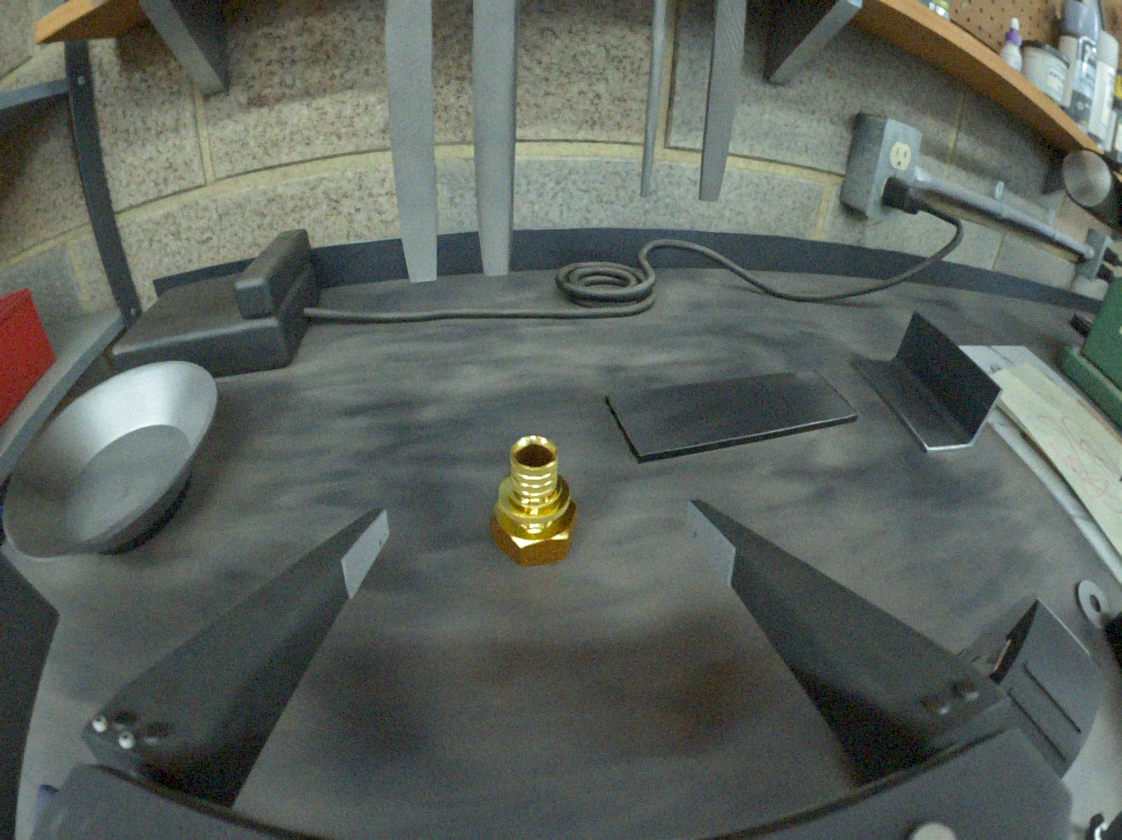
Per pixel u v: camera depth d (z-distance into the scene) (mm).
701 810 110
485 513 205
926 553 185
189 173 302
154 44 217
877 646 68
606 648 158
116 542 144
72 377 256
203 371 215
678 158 393
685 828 106
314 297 345
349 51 281
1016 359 361
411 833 102
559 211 405
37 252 280
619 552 192
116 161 267
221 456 221
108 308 347
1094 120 278
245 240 356
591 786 118
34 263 282
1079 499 202
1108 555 160
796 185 418
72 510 160
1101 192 259
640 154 386
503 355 306
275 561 175
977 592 164
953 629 151
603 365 301
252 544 180
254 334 264
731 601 173
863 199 397
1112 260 465
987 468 232
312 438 237
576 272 380
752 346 331
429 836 102
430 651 153
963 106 363
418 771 118
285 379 279
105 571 152
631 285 367
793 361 318
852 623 77
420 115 223
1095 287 610
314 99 299
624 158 385
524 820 109
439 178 366
